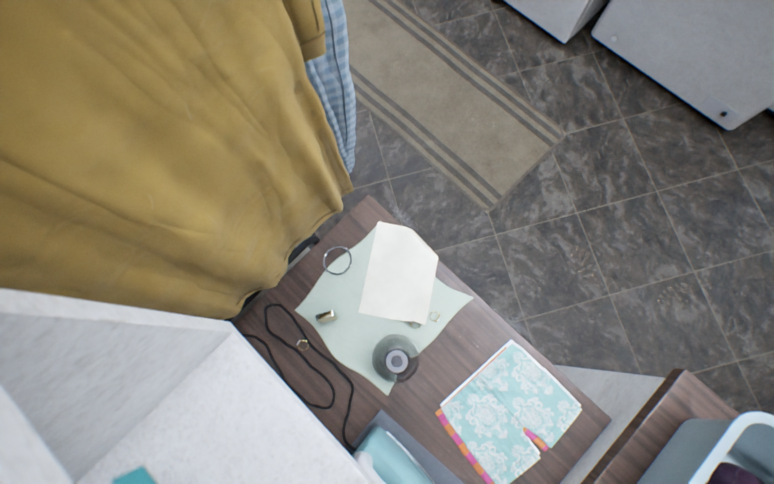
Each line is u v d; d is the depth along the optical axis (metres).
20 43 0.166
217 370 0.411
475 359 0.792
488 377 0.776
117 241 0.294
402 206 1.841
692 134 1.871
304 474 0.385
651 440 0.668
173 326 0.310
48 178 0.213
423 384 0.784
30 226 0.233
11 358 0.203
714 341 1.651
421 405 0.775
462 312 0.814
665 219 1.781
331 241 0.859
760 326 1.659
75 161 0.218
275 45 0.280
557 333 1.683
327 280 0.839
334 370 0.797
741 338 1.650
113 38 0.192
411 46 2.038
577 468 0.727
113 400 0.323
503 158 1.874
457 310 0.815
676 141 1.866
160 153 0.271
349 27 2.080
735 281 1.705
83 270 0.284
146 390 0.359
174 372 0.378
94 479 0.391
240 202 0.390
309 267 0.848
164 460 0.392
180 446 0.395
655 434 0.670
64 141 0.206
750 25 1.487
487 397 0.767
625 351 1.655
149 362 0.323
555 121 1.914
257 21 0.252
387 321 0.815
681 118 1.893
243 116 0.301
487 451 0.745
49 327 0.207
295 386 0.792
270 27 0.266
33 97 0.183
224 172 0.333
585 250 1.761
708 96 1.774
